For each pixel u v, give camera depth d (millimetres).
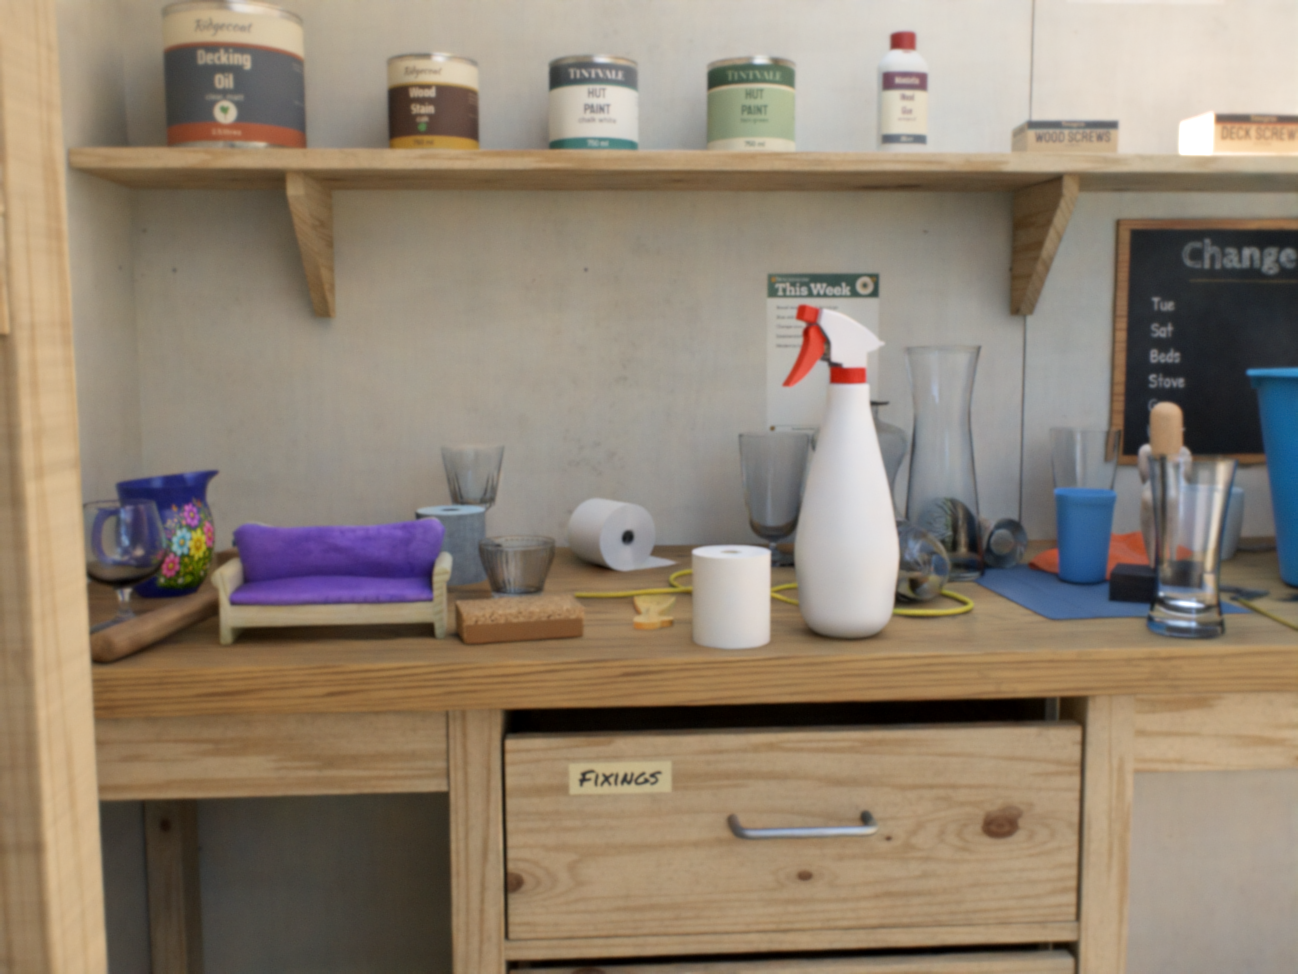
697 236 1654
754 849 1142
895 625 1205
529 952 1143
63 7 1398
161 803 1615
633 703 1089
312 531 1199
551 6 1612
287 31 1465
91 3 1480
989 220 1676
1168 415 1285
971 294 1685
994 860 1157
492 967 1137
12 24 347
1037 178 1532
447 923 1730
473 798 1119
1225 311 1700
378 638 1162
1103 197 1683
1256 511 1742
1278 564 1522
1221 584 1401
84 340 1447
